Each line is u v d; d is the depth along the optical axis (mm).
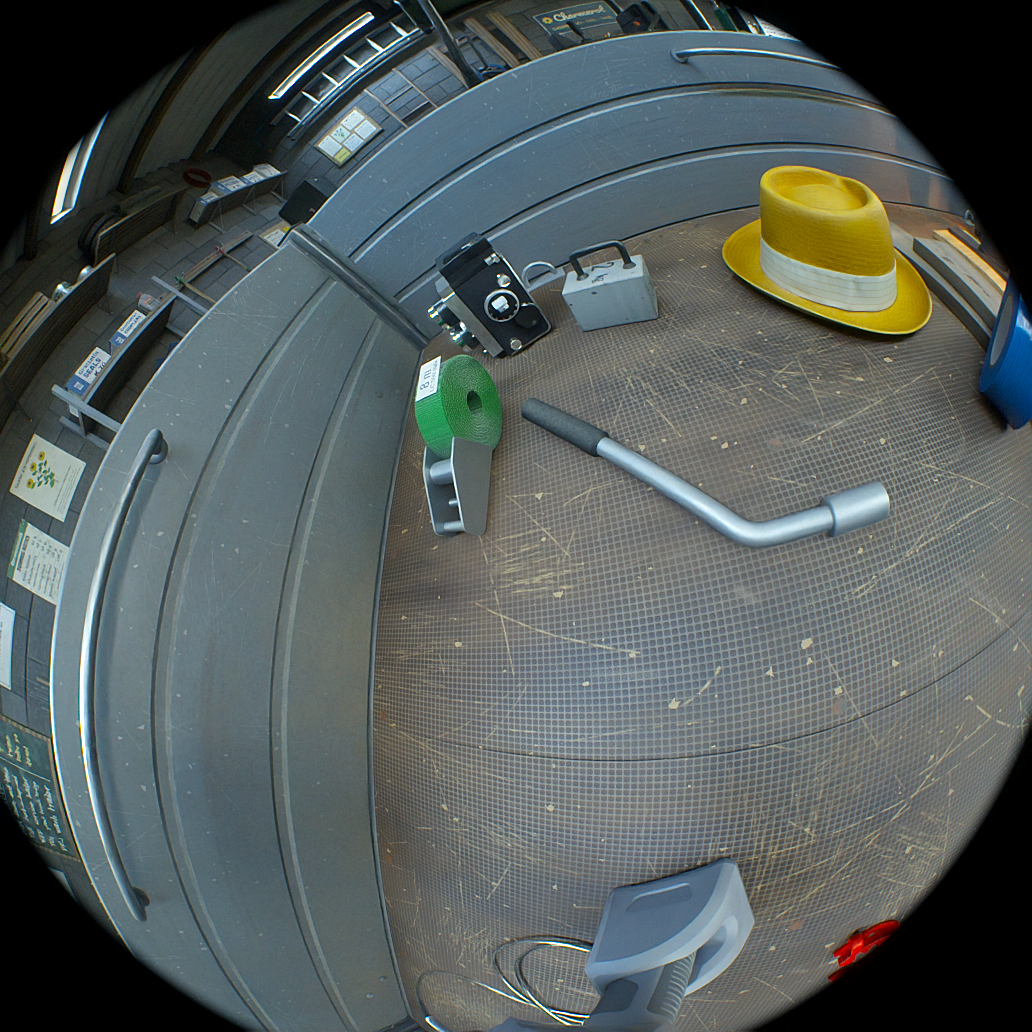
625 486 234
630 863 122
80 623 87
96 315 588
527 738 202
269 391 279
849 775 71
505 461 313
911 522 93
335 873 170
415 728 258
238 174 1252
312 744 229
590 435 240
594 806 156
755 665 141
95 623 87
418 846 202
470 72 436
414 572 330
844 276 114
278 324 291
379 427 418
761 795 103
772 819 90
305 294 329
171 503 179
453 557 306
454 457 267
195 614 180
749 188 205
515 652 235
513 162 252
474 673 247
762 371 191
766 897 55
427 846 198
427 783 228
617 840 136
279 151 1278
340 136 1368
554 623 227
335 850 187
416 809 221
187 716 144
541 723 202
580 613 219
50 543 480
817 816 71
